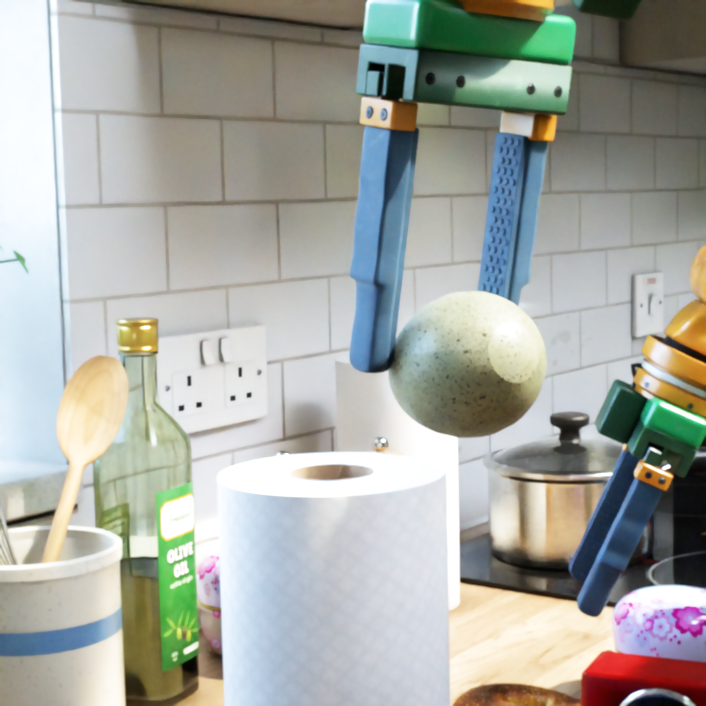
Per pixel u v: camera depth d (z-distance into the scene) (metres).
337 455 0.847
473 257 1.649
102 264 1.187
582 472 1.428
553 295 1.804
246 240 1.330
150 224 1.229
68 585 0.937
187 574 1.107
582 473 1.427
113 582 0.972
